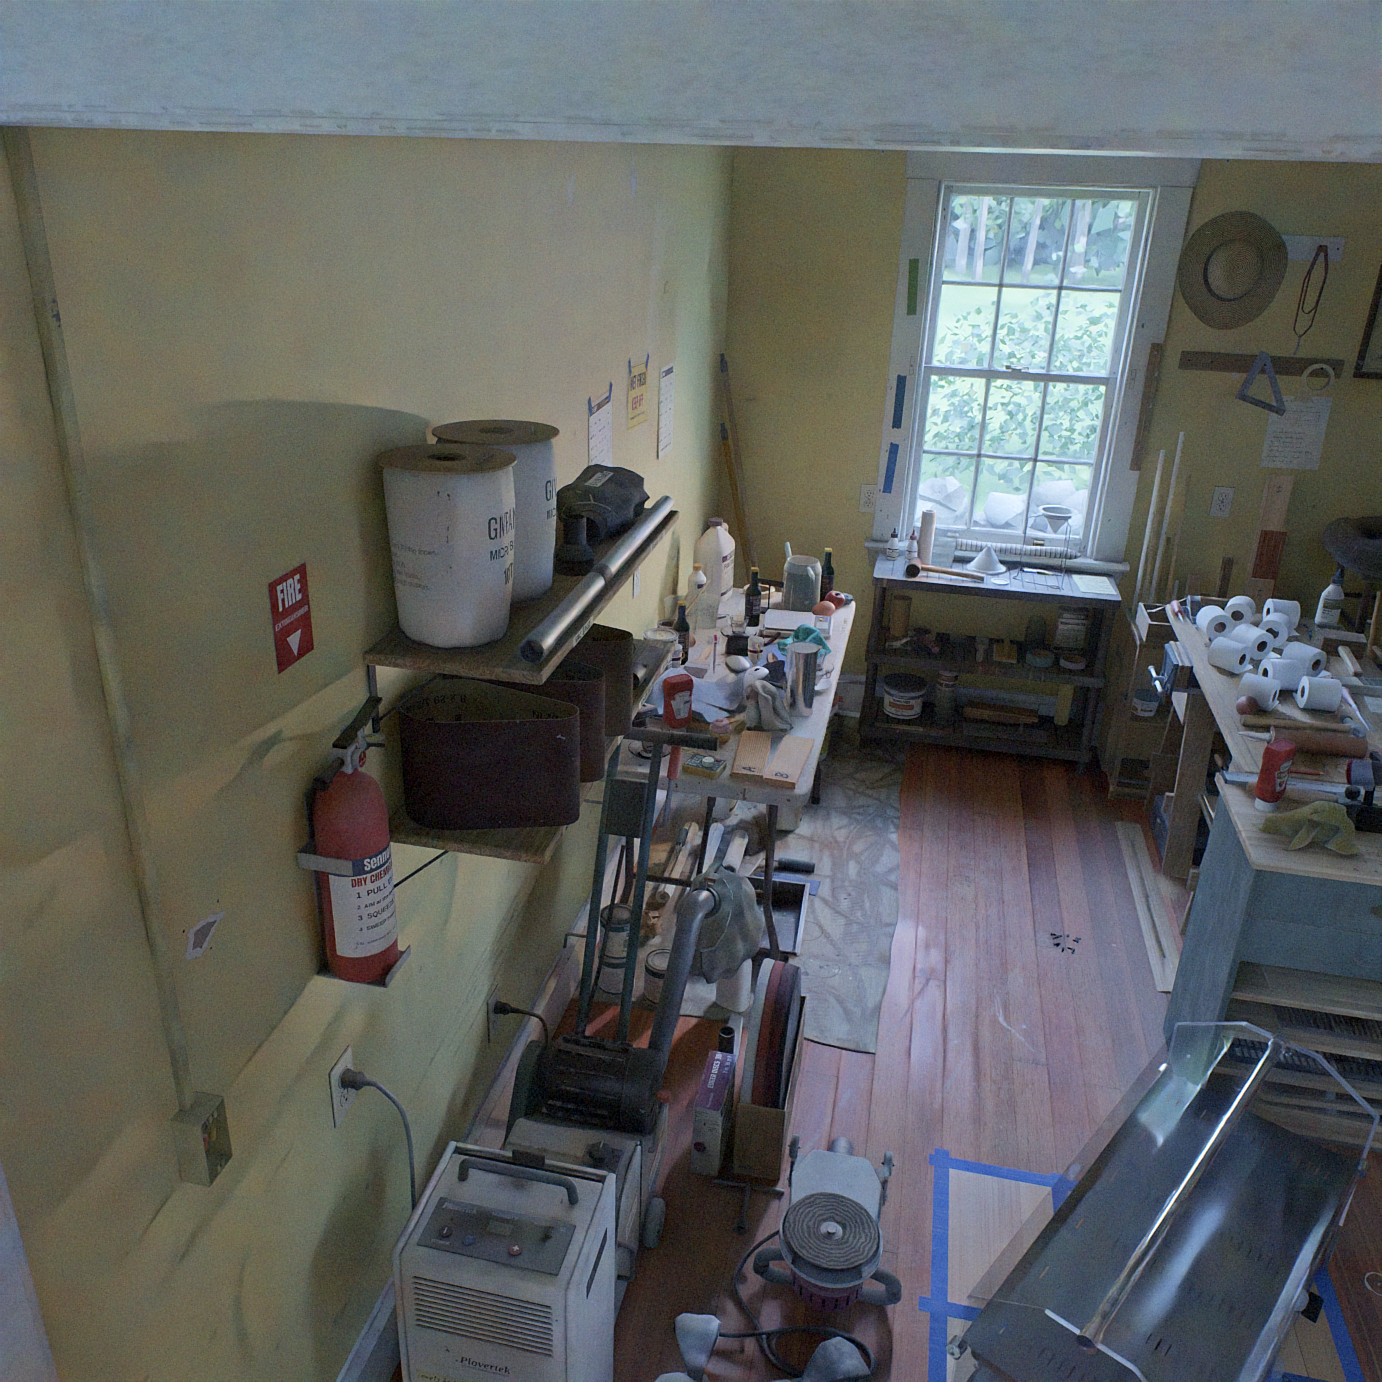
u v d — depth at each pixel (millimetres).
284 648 1633
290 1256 1865
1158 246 4210
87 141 1159
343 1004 1949
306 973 1809
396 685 2011
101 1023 1336
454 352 2091
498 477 1784
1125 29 536
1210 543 4581
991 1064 3161
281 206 1504
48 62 652
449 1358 1964
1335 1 516
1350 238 4089
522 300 2396
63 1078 1283
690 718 3224
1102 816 4410
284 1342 1878
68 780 1237
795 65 571
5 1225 1176
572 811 2024
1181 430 4447
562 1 583
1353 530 4172
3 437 1097
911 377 4569
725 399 4780
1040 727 4848
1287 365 4267
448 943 2399
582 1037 2626
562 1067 2530
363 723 1743
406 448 1871
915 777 4653
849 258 4471
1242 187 4102
